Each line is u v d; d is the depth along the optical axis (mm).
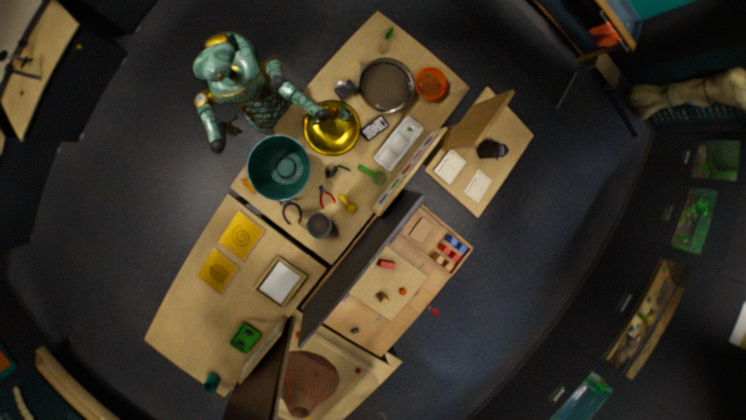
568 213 2652
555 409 1993
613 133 2661
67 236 1985
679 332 1372
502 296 2635
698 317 1262
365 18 2198
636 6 1665
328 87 1529
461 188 1523
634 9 1713
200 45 2035
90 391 1983
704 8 986
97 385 2140
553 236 2651
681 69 1708
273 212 1560
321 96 1529
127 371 2204
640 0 1570
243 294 1632
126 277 2134
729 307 997
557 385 2174
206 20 2012
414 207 1255
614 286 2320
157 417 2299
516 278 2635
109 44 1627
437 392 2671
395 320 1752
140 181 2081
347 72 1533
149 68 1982
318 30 2161
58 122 1537
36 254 1911
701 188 1763
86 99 1748
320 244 1612
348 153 1581
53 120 1464
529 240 2610
